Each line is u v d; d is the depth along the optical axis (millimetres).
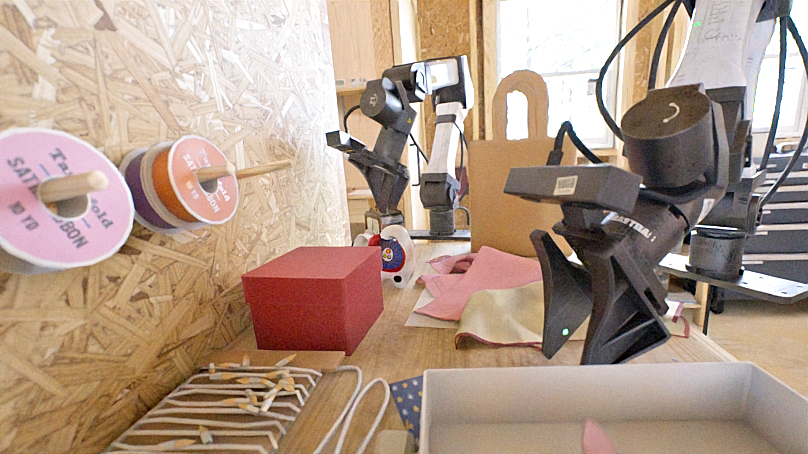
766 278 503
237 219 456
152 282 329
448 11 2513
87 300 272
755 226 482
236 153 458
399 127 670
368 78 2530
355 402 311
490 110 2495
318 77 736
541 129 640
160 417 292
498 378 270
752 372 256
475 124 2527
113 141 296
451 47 2563
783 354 1793
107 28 294
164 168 290
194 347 377
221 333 419
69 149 213
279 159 567
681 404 268
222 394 316
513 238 690
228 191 346
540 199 300
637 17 2269
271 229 536
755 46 420
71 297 261
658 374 263
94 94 282
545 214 671
